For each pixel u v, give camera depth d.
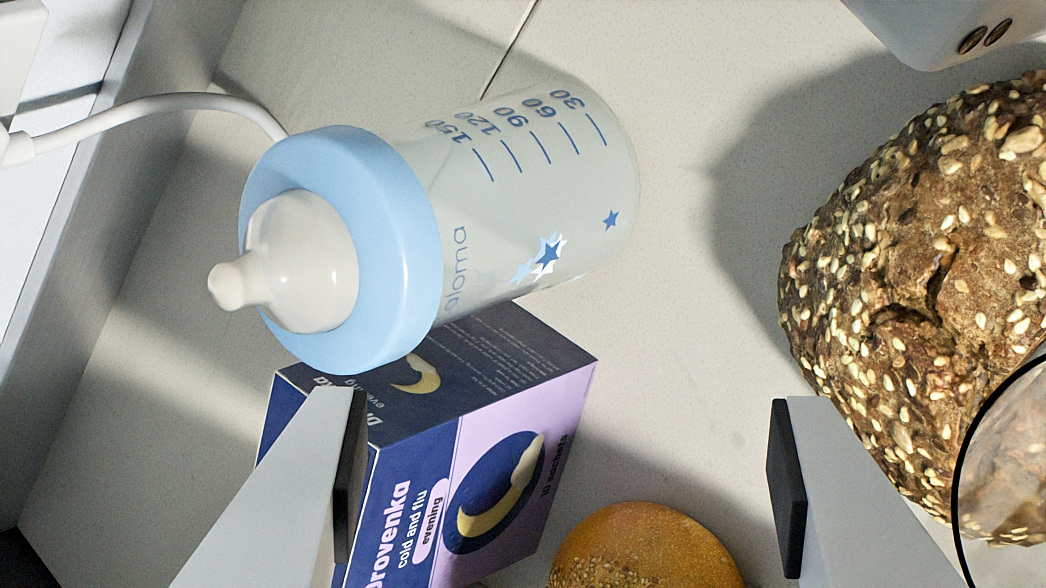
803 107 0.567
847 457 0.277
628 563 0.629
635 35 0.600
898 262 0.518
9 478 0.894
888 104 0.548
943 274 0.511
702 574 0.621
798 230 0.557
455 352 0.637
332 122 0.703
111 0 0.684
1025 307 0.500
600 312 0.643
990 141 0.503
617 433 0.653
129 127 0.732
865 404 0.537
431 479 0.619
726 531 0.634
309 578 0.253
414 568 0.644
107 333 0.838
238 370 0.783
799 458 0.279
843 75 0.555
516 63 0.636
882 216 0.521
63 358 0.837
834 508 0.264
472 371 0.630
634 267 0.627
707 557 0.623
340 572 0.621
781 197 0.581
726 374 0.615
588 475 0.668
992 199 0.502
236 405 0.791
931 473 0.530
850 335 0.532
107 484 0.873
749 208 0.590
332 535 0.278
